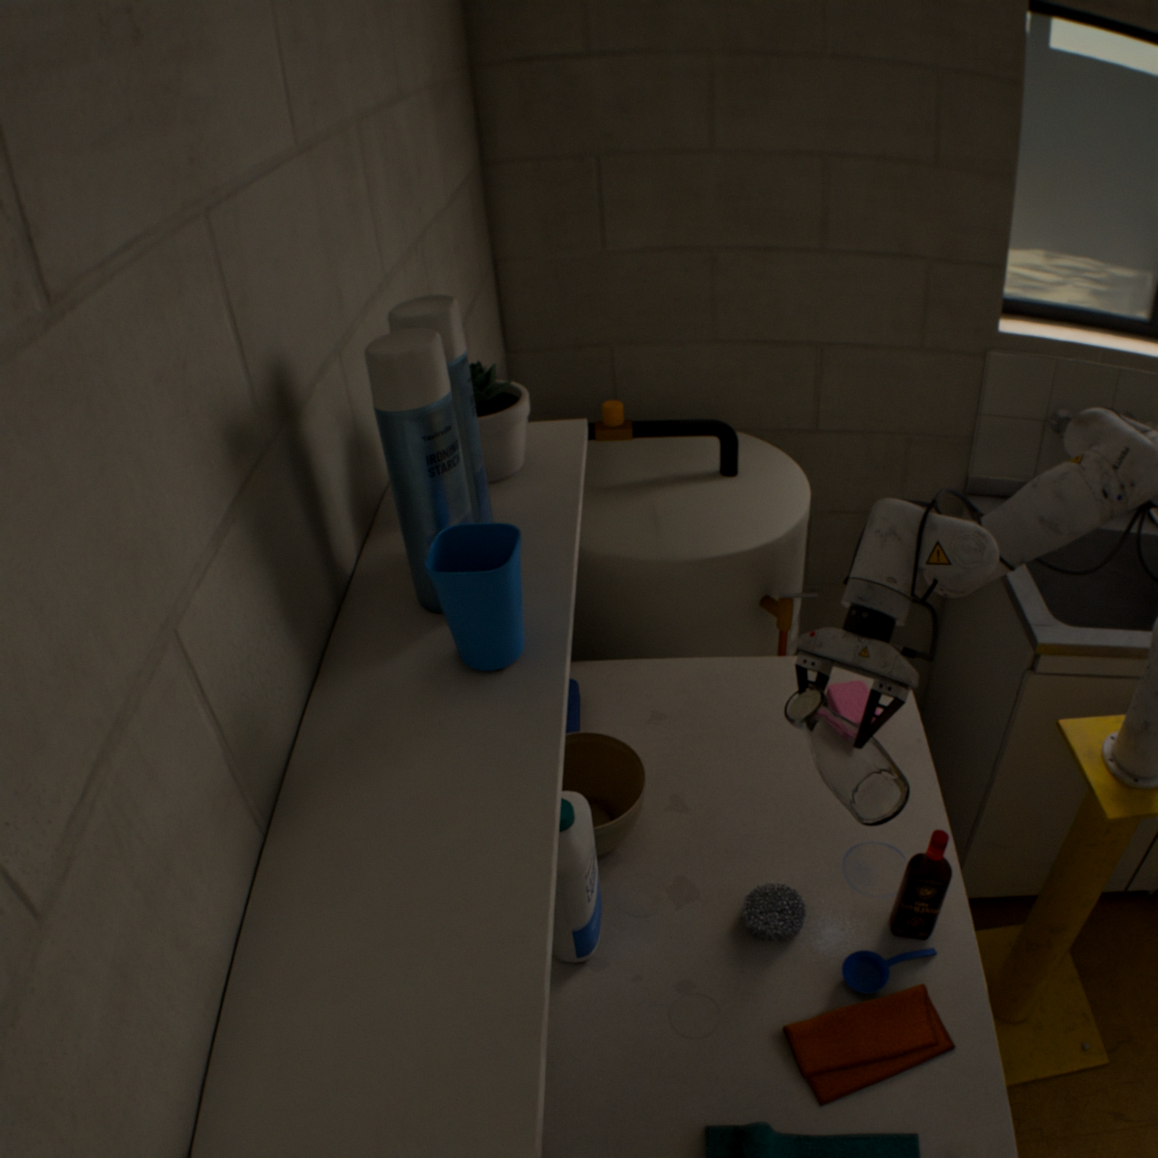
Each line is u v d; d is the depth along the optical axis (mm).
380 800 630
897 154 1254
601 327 1576
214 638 537
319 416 696
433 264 1038
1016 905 2216
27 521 336
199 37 374
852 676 1405
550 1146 986
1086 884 1585
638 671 1433
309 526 692
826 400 1685
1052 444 1707
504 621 661
